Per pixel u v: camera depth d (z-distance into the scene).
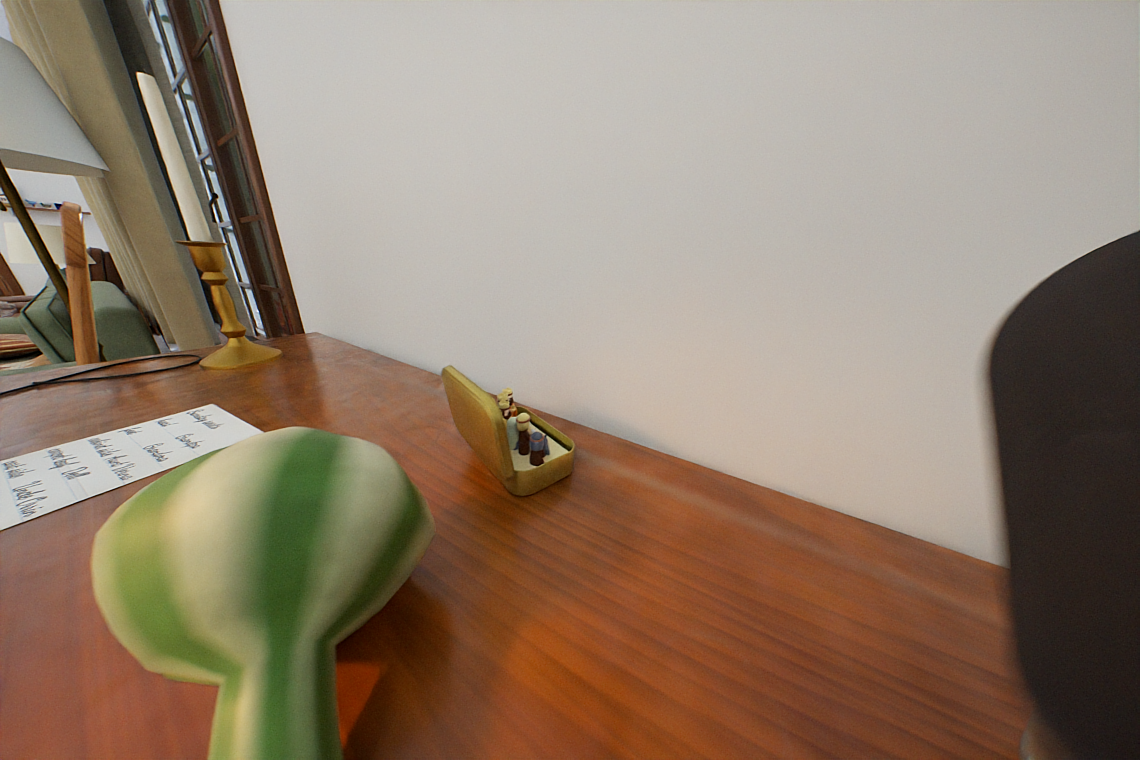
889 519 0.214
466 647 0.125
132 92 0.910
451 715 0.104
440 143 0.332
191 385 0.347
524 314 0.340
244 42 0.497
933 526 0.201
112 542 0.075
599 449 0.271
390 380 0.394
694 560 0.170
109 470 0.205
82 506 0.175
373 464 0.108
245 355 0.419
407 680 0.113
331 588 0.089
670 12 0.195
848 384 0.205
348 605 0.095
